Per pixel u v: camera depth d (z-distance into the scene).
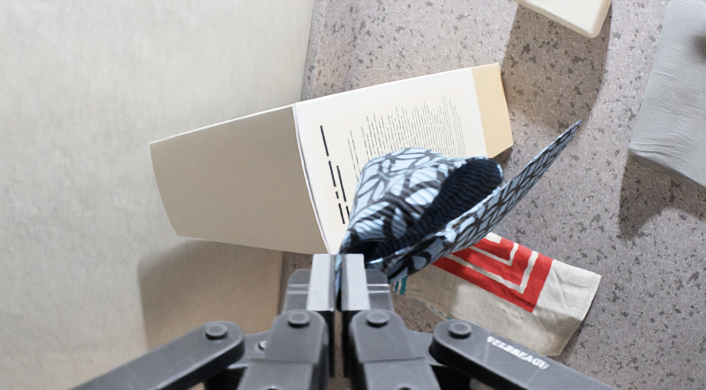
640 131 0.326
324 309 0.108
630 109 0.339
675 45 0.279
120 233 0.400
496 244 0.449
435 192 0.132
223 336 0.092
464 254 0.476
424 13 0.442
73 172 0.330
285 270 0.650
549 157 0.244
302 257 0.651
